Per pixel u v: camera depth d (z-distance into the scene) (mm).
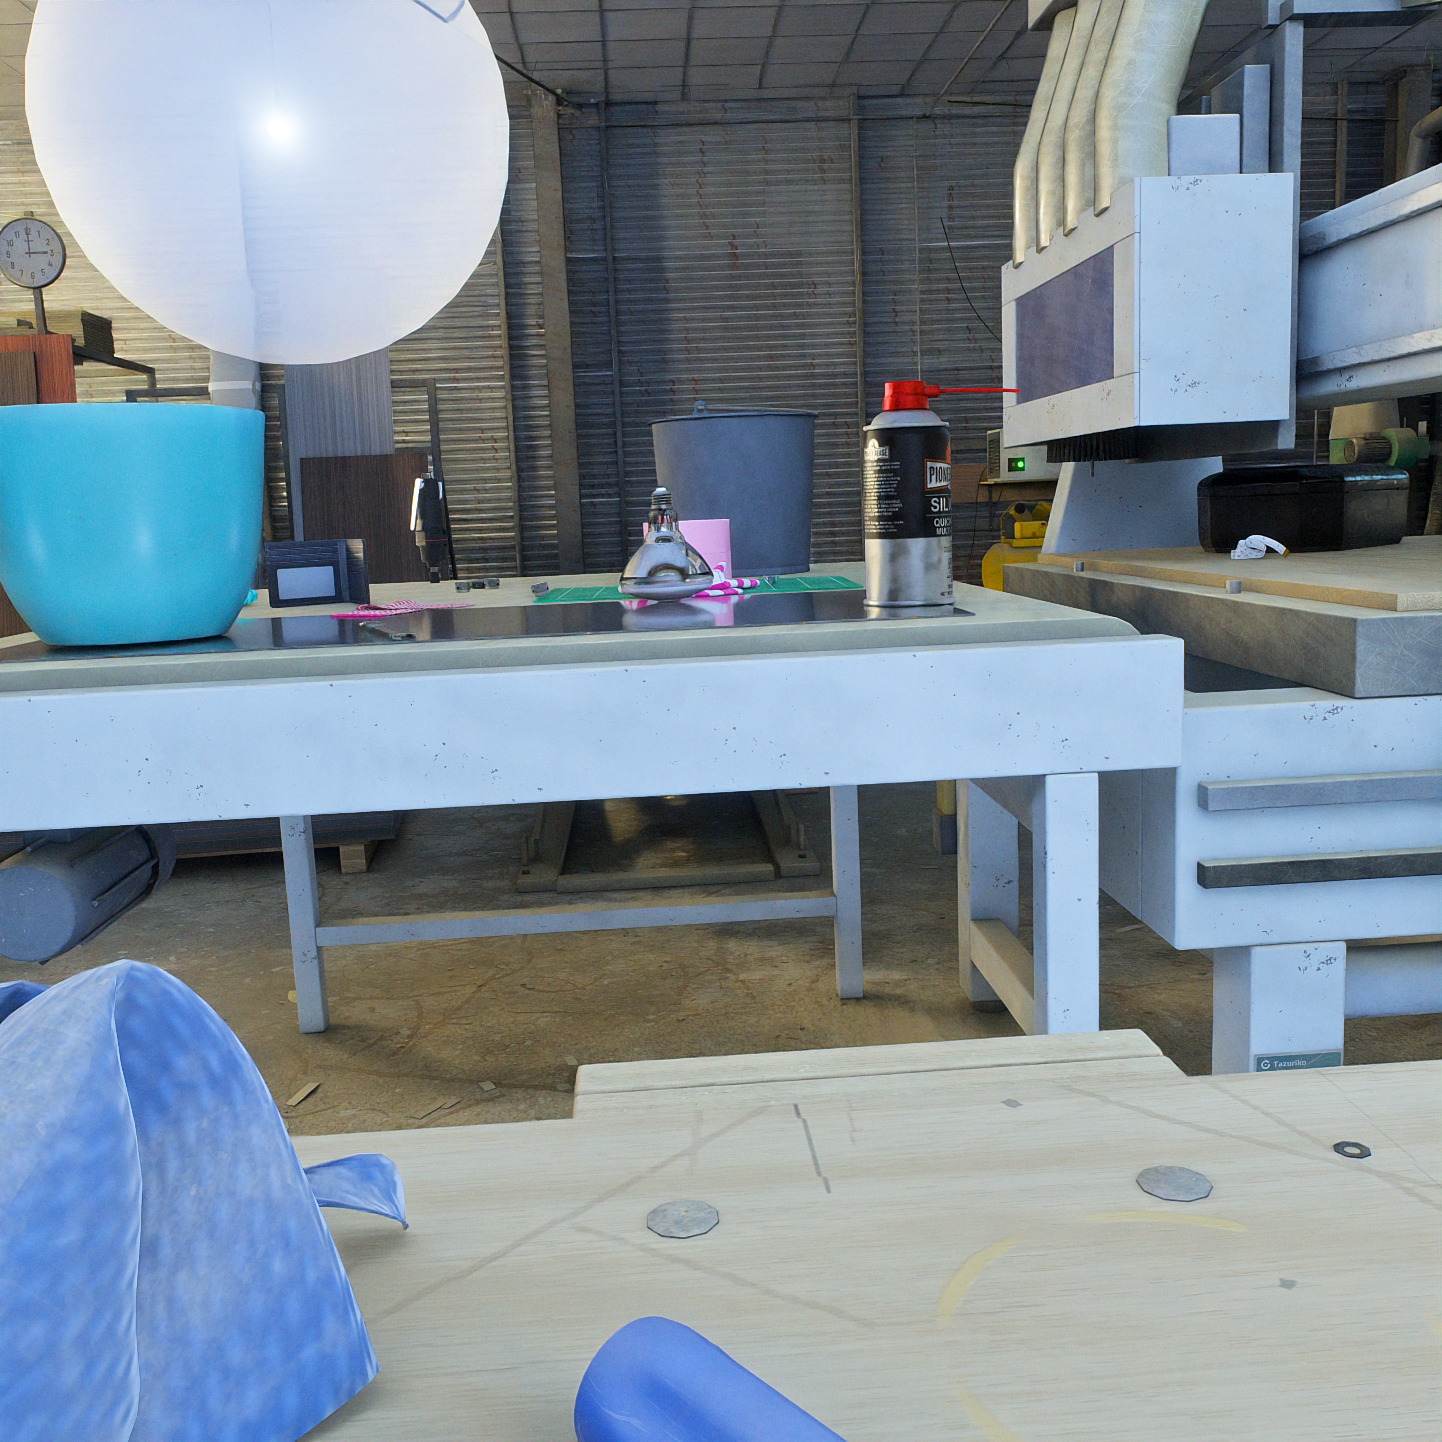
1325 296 1809
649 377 11384
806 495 2300
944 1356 267
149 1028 265
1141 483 2669
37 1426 209
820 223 11291
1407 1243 300
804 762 1229
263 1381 246
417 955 3191
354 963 3153
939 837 2729
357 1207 297
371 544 8557
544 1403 259
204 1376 243
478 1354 275
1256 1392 253
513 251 11158
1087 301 2200
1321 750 1351
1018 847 2724
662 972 3000
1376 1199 318
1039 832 1276
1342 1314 275
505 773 1214
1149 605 1879
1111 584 2027
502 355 11275
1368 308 1705
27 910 1296
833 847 2763
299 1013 2725
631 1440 216
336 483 8555
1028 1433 244
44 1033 244
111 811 1197
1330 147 11455
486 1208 332
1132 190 1783
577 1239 316
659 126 11098
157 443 1323
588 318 11284
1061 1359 265
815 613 1433
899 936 3175
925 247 11353
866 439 1473
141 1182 246
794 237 11295
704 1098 393
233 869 4068
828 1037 2594
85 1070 240
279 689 1190
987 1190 330
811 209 11247
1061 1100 377
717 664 1211
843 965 2780
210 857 4228
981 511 11734
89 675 1238
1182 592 1763
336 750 1201
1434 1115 359
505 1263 307
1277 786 1328
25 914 1297
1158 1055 413
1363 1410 247
